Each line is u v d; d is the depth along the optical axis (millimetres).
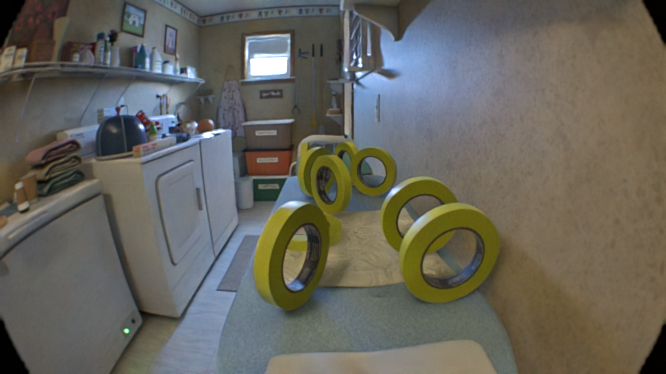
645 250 98
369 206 664
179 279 1382
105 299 927
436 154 551
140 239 1175
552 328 199
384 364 220
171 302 1278
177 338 1183
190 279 1522
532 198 260
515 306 273
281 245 275
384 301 329
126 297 1100
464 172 431
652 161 95
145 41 1985
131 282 1242
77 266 779
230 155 2428
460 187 447
